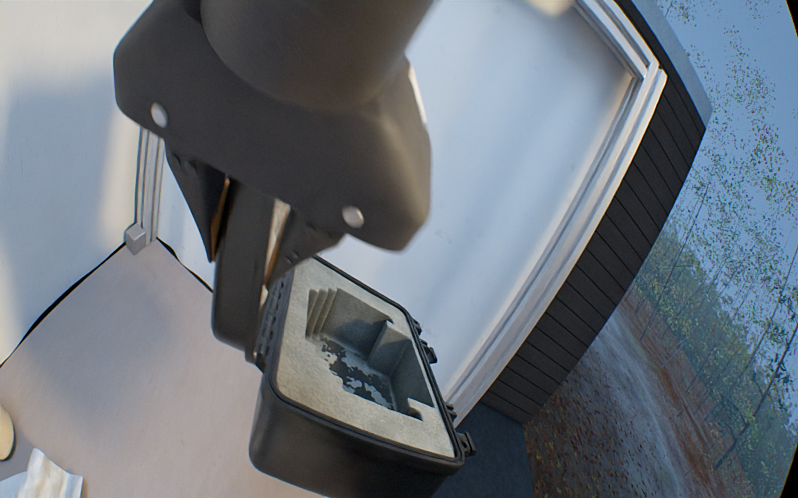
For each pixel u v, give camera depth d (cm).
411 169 8.2
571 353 200.3
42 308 30.5
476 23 40.0
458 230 50.6
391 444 19.6
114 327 42.4
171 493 33.0
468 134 45.7
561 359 203.0
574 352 199.7
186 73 5.8
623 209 160.4
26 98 18.0
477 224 50.2
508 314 51.6
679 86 126.0
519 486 180.5
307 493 47.0
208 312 59.8
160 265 58.5
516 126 43.9
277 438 17.9
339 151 7.4
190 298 58.9
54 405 25.1
